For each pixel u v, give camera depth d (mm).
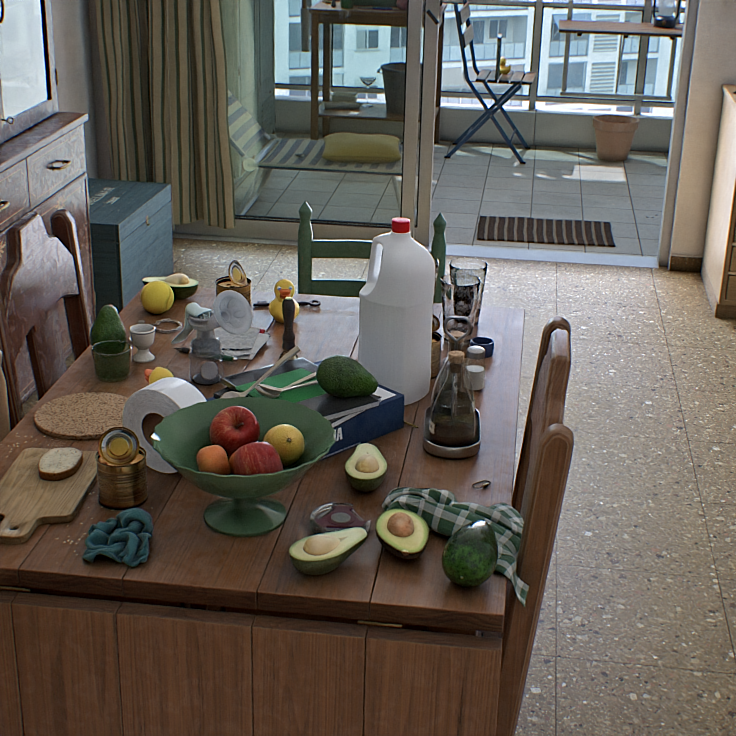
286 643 1725
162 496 1980
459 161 7226
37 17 4097
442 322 2711
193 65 5376
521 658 1886
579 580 3188
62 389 2345
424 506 1891
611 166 7199
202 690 1773
